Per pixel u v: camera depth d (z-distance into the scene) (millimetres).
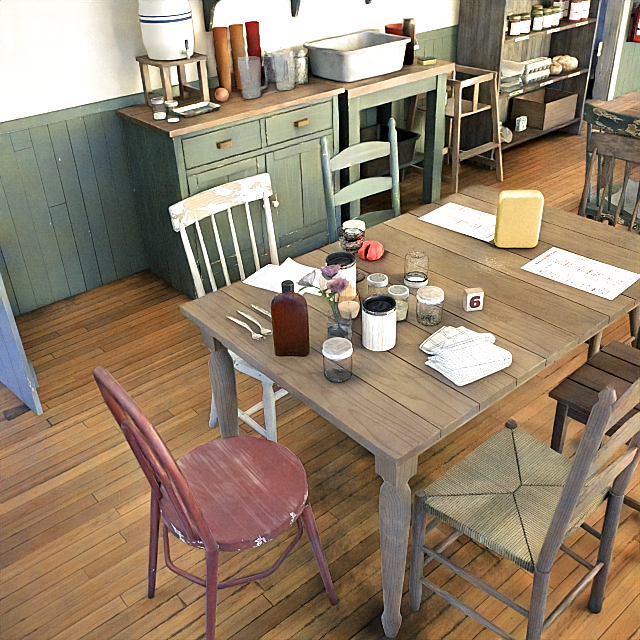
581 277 2155
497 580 2122
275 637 1989
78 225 3603
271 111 3463
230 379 2208
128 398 1493
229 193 2473
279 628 2012
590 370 2252
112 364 3173
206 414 2846
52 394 2999
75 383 3060
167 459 1468
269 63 3781
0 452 2697
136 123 3394
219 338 1970
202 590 2131
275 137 3540
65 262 3634
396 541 1737
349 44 4141
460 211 2617
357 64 3803
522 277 2173
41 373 3134
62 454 2674
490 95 4858
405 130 4426
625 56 6446
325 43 4029
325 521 2344
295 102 3506
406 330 1941
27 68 3157
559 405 2174
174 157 3222
